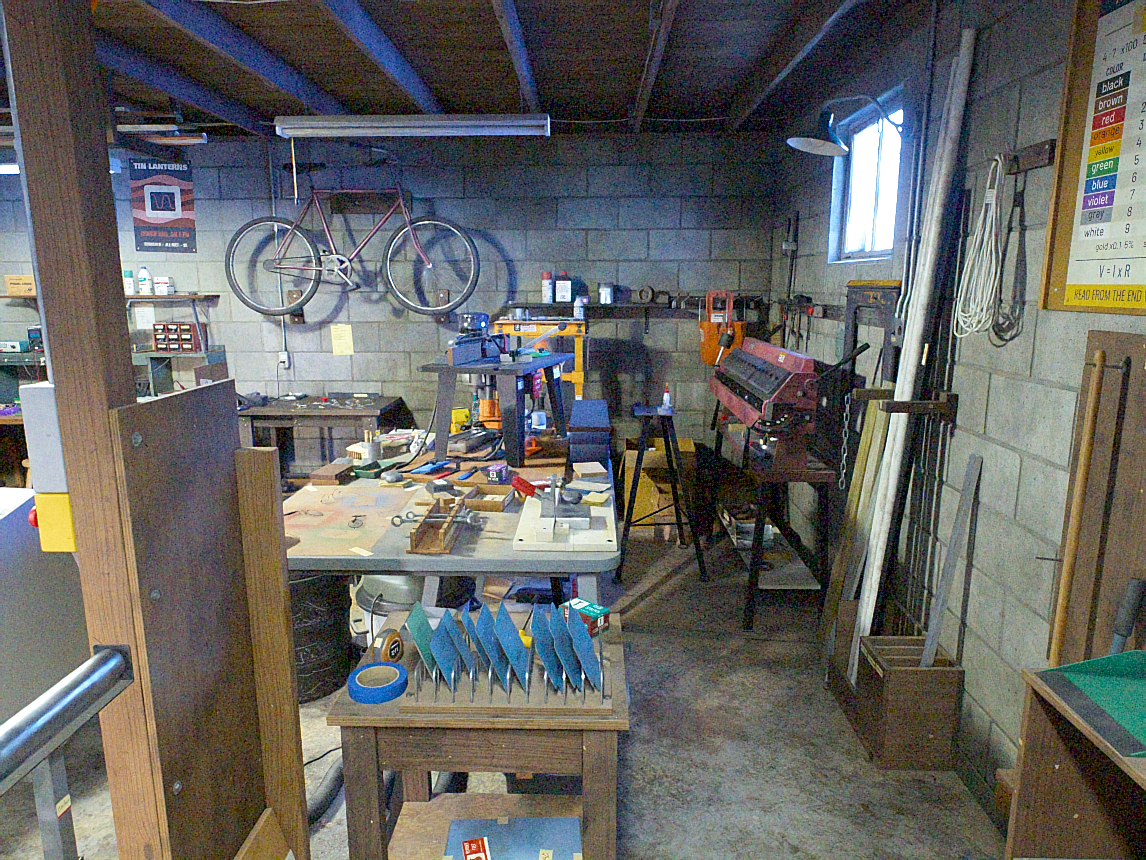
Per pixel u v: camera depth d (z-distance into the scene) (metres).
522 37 3.324
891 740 2.428
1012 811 1.449
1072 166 1.836
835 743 2.591
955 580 2.442
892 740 2.428
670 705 2.827
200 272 5.063
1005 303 2.158
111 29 3.255
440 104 4.532
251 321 5.121
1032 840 1.448
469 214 4.940
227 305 5.100
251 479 1.709
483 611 1.458
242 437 4.737
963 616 2.388
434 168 4.889
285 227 4.989
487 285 5.024
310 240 4.668
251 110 4.692
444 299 5.030
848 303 3.373
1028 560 2.032
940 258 2.561
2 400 5.086
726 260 4.954
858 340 3.346
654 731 2.663
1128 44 1.645
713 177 4.855
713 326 4.713
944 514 2.516
